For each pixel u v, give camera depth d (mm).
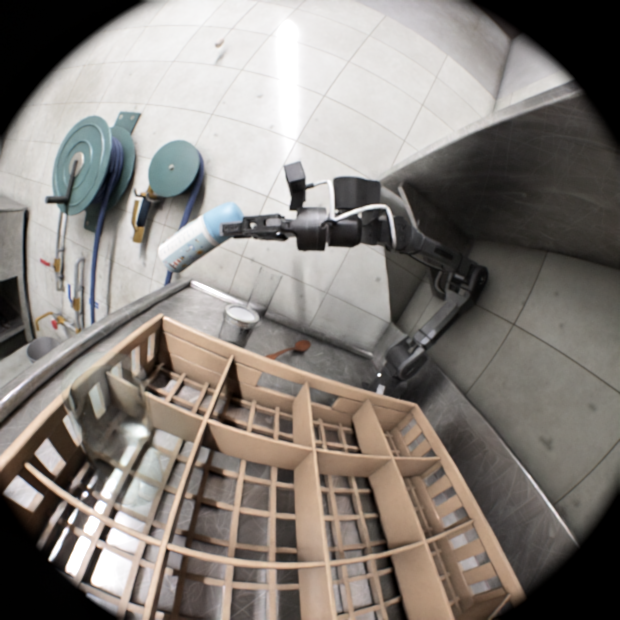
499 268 379
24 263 448
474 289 386
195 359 282
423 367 498
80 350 195
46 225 423
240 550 119
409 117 450
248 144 474
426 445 293
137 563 58
